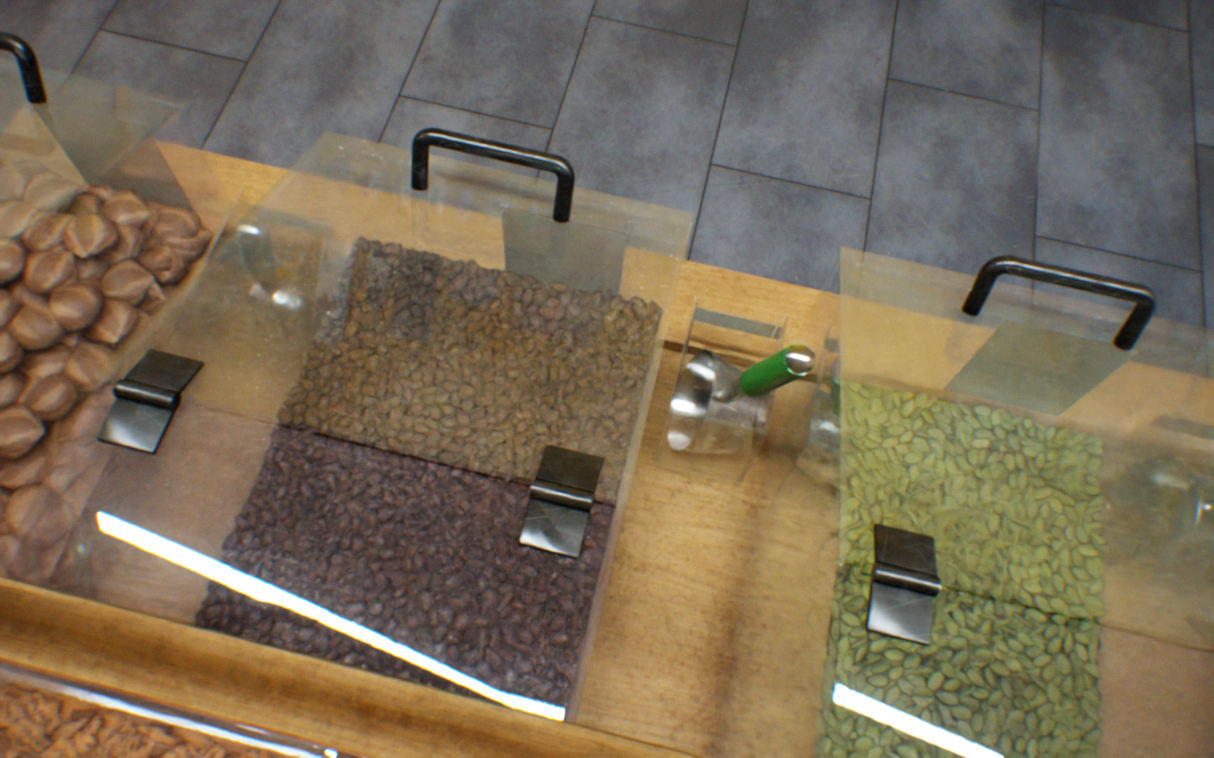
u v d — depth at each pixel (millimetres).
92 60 1804
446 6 1907
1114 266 1710
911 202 1750
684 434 658
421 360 594
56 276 570
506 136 1772
